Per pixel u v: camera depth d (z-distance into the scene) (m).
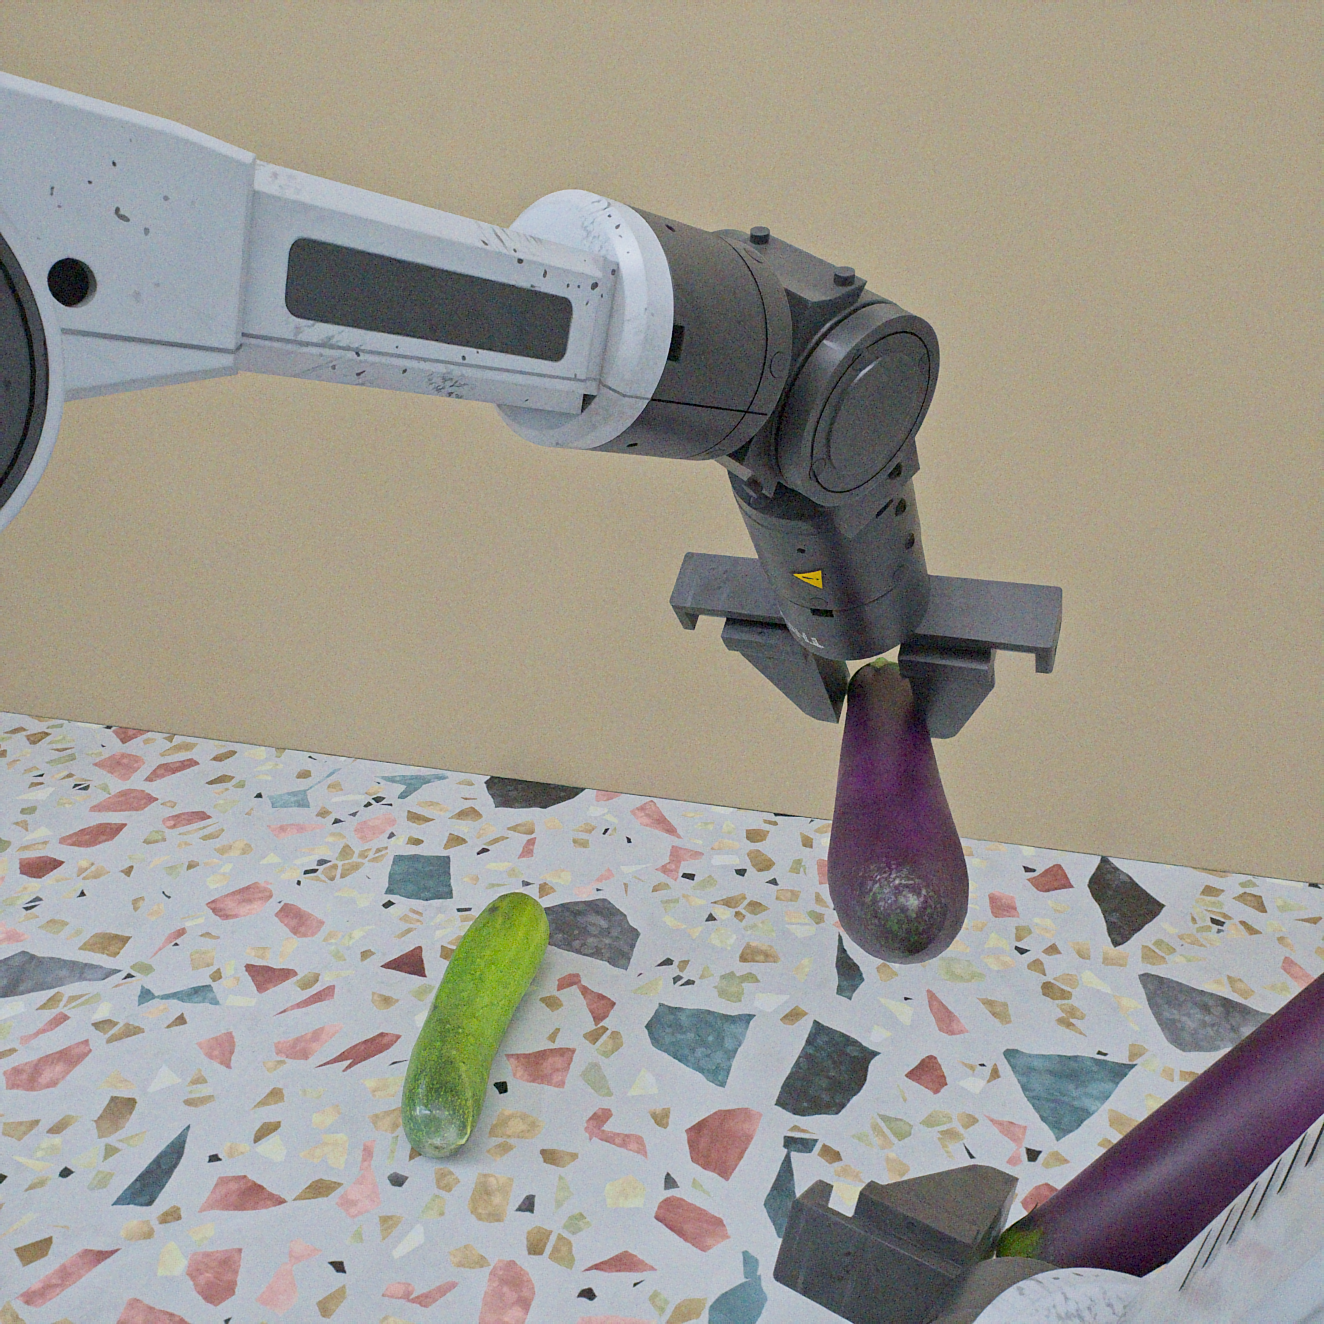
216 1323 0.466
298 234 0.195
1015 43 0.581
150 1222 0.508
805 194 0.633
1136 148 0.589
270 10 0.655
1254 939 0.691
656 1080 0.586
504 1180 0.530
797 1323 0.468
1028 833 0.773
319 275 0.200
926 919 0.342
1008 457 0.670
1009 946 0.683
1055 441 0.660
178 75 0.682
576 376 0.250
